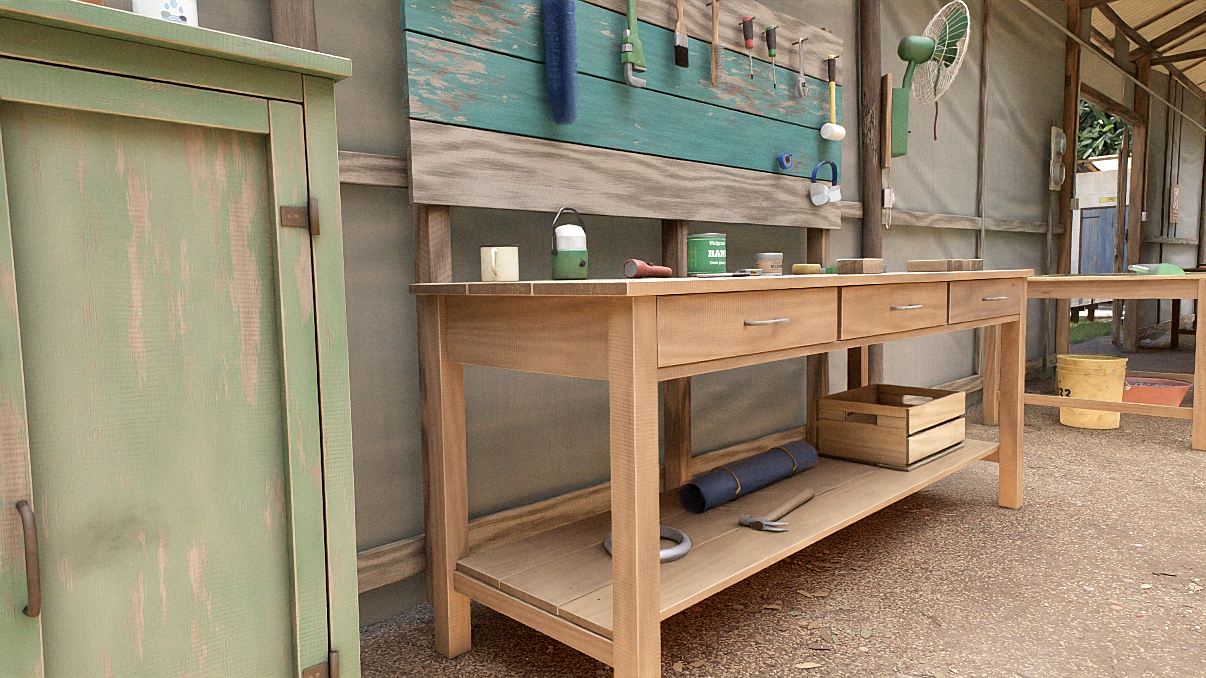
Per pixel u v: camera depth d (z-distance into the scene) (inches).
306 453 42.93
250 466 41.72
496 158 74.12
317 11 66.20
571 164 81.14
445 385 65.78
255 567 42.18
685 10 93.40
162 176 38.15
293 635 43.52
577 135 81.58
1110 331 384.24
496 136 74.01
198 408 39.75
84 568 36.62
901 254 152.17
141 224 37.60
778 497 84.28
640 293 48.78
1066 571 85.05
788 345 62.76
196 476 39.84
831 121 116.57
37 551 33.27
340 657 44.93
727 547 69.19
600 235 92.22
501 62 74.08
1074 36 210.37
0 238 33.19
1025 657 66.54
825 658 66.53
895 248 150.05
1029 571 85.10
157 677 39.06
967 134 173.36
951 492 115.15
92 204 36.18
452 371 66.23
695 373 54.41
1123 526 99.52
